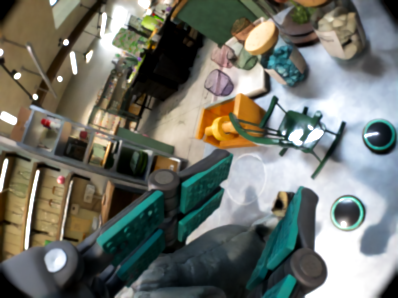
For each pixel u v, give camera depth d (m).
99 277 0.060
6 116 1.655
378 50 0.157
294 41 0.292
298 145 0.164
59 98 4.480
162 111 3.710
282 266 0.051
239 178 0.340
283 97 0.304
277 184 0.264
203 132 0.375
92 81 5.276
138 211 0.060
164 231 0.088
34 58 1.566
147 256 0.077
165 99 3.843
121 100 5.764
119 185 1.435
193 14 1.400
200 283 0.161
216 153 0.105
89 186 1.375
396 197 0.115
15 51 1.529
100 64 5.439
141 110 6.295
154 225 0.073
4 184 0.864
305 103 0.260
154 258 0.085
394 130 0.130
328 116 0.219
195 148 2.003
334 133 0.188
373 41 0.164
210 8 1.298
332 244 0.161
